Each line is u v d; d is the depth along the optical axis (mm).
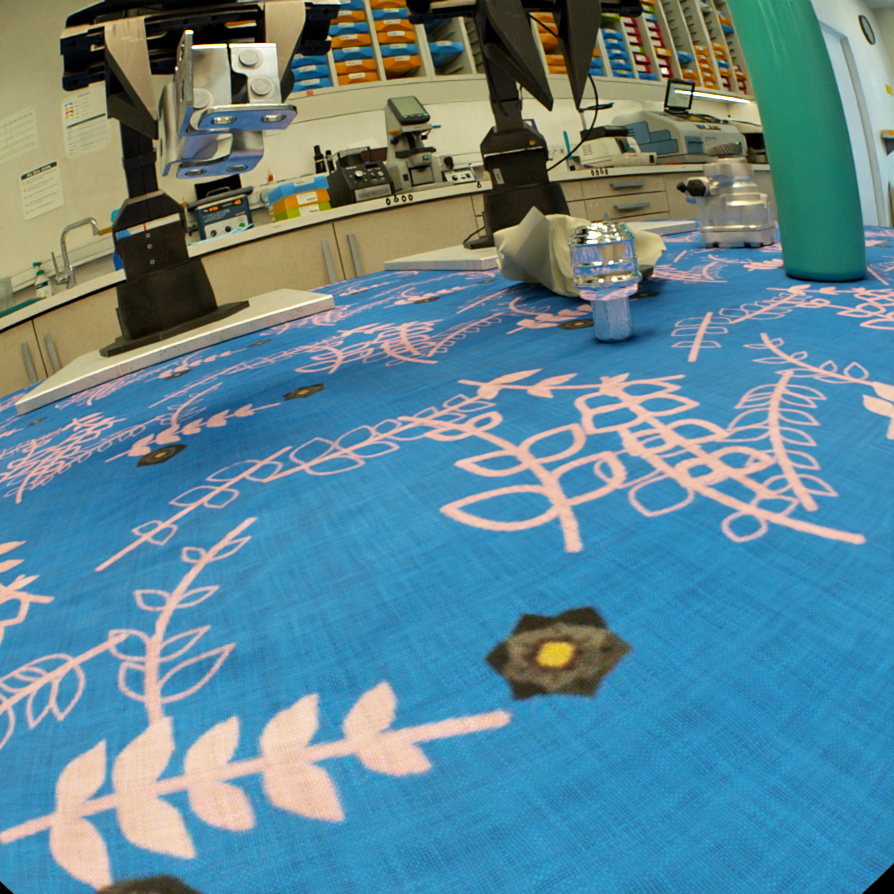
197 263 670
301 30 207
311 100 1867
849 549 90
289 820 65
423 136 1986
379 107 1983
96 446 285
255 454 216
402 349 337
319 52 263
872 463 114
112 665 103
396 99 1894
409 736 79
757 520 110
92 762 75
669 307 313
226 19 219
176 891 51
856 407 144
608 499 134
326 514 157
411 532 140
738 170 499
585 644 91
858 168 2916
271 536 151
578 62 253
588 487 142
